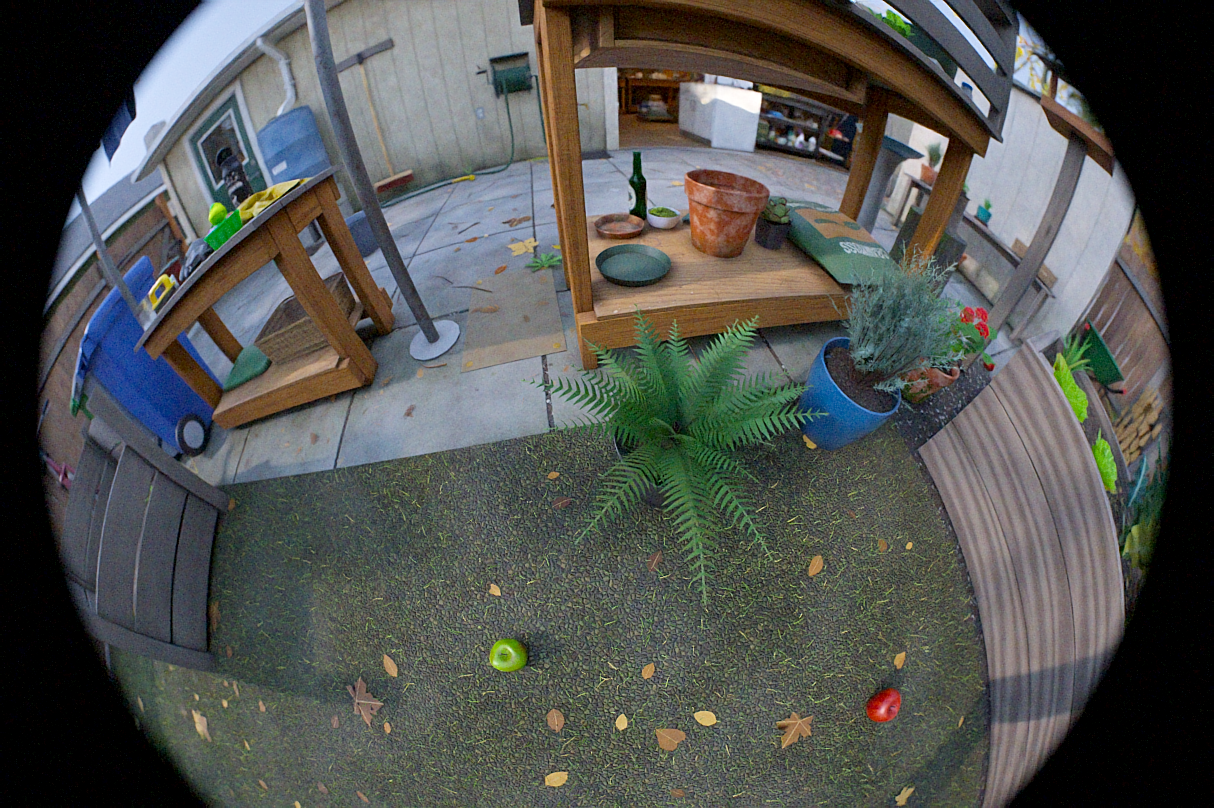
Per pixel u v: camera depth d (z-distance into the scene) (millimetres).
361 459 677
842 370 565
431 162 2130
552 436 691
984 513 375
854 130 2603
